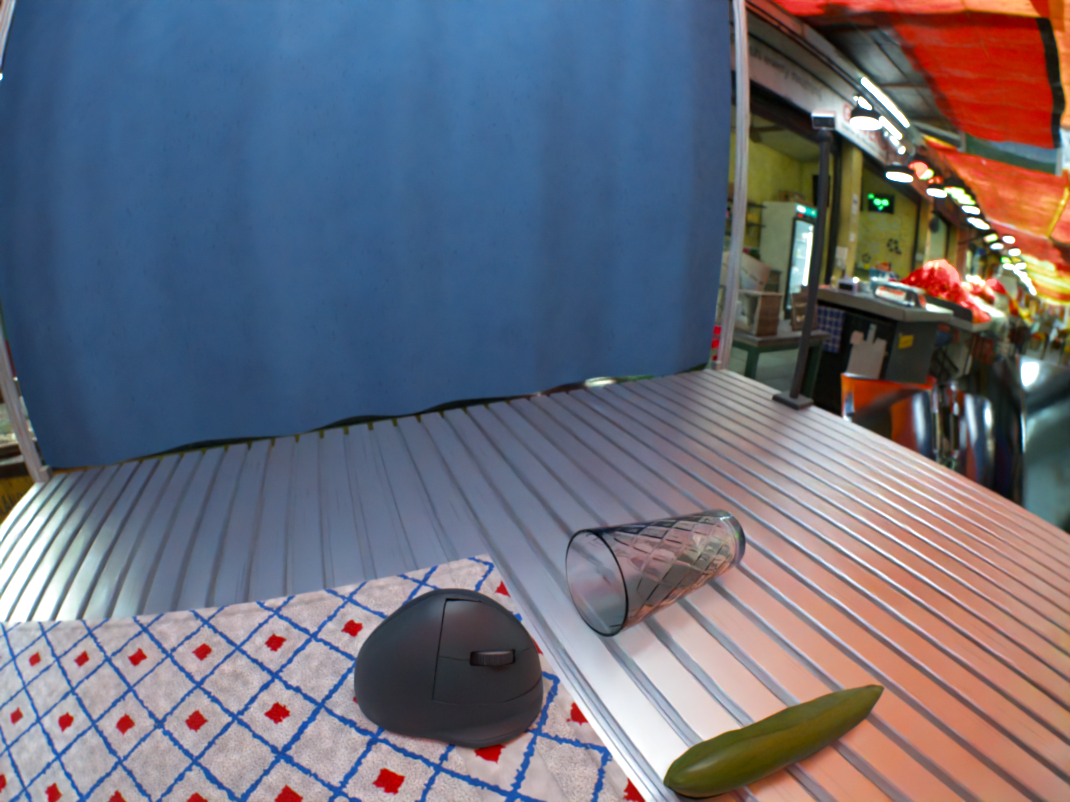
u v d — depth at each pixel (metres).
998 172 2.633
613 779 0.176
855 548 0.347
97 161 0.308
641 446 0.561
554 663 0.259
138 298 0.410
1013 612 0.213
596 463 0.519
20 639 0.146
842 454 0.541
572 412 0.672
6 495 0.418
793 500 0.443
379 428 0.592
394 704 0.191
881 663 0.220
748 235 5.831
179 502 0.388
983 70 1.203
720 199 0.798
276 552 0.338
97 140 0.296
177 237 0.416
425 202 0.557
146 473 0.425
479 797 0.165
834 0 1.359
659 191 0.710
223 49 0.340
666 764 0.184
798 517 0.404
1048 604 0.199
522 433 0.591
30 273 0.297
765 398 0.745
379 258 0.550
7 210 0.245
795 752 0.154
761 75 2.162
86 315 0.364
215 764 0.145
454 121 0.536
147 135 0.341
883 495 0.428
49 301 0.324
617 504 0.439
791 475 0.486
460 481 0.474
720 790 0.146
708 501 0.441
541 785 0.173
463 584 0.323
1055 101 0.933
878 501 0.418
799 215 5.282
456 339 0.663
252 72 0.370
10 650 0.130
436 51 0.477
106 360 0.400
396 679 0.192
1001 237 5.786
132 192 0.357
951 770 0.119
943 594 0.268
